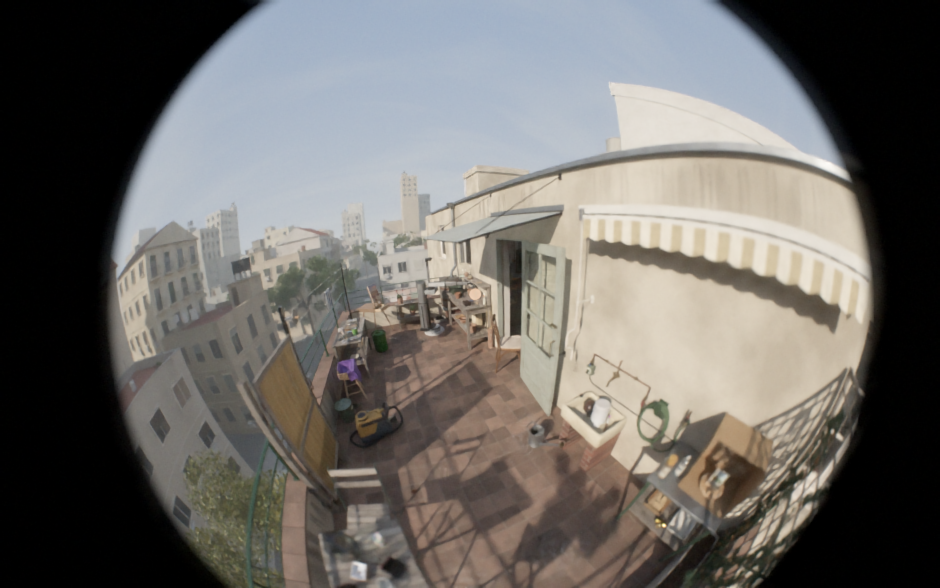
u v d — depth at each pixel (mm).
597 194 1833
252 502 551
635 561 890
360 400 3100
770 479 437
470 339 4525
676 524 914
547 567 1062
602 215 1610
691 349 1281
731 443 726
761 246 603
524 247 2923
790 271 454
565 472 2000
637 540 1085
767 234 580
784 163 337
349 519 1088
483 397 3259
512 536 1390
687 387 1314
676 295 1360
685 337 1324
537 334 2910
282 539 628
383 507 1265
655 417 1595
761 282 737
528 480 1961
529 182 2696
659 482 1038
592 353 2285
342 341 3346
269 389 1139
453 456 2285
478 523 1527
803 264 364
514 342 3806
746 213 737
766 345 724
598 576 871
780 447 465
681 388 1365
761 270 629
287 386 1431
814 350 354
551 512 1585
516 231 3221
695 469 1006
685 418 1310
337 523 1281
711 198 938
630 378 1852
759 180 568
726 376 1008
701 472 958
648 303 1603
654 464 1559
